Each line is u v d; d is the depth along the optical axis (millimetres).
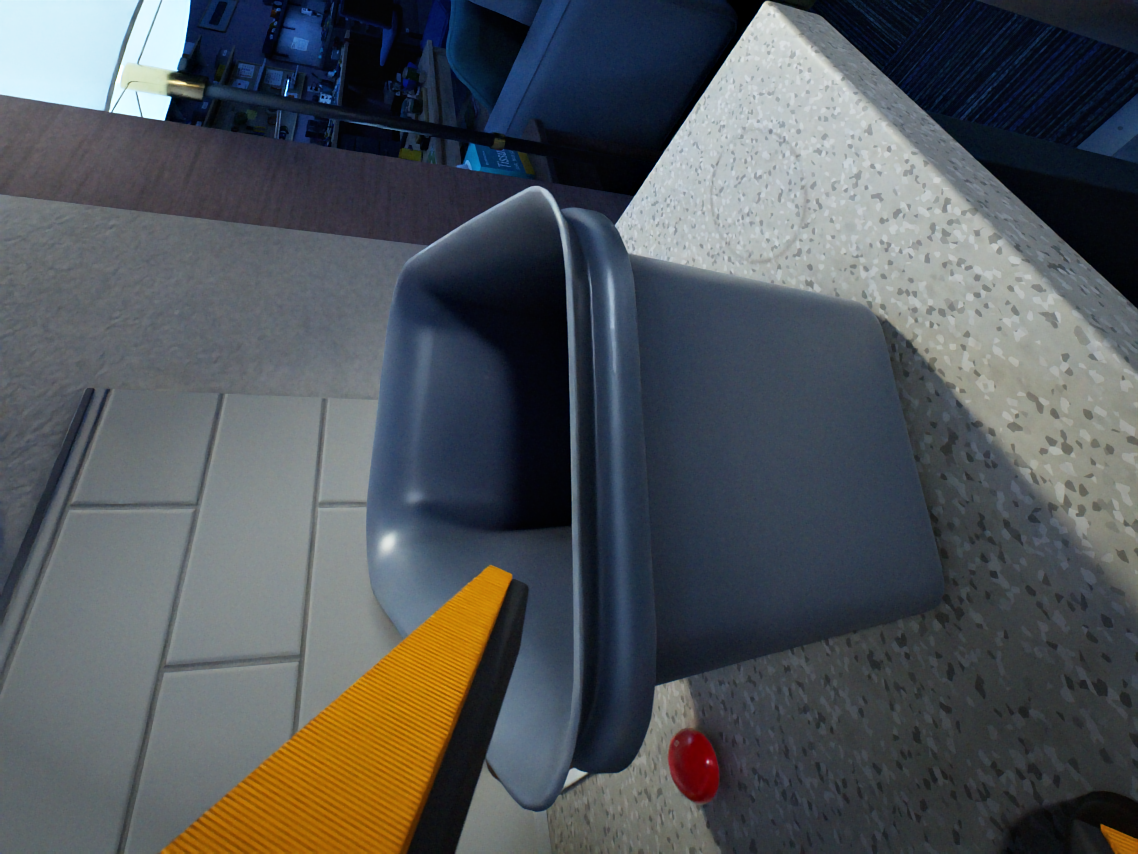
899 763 186
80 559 357
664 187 359
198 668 338
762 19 312
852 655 206
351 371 506
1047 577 164
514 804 338
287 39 6317
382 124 942
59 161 570
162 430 422
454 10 1691
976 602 177
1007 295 186
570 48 1428
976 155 319
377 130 5680
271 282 545
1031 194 343
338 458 444
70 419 416
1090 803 143
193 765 311
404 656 53
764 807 223
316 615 372
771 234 277
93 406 419
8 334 443
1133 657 146
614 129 1593
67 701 314
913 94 1182
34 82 663
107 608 345
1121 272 408
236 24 6243
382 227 636
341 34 5940
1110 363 161
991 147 335
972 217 200
